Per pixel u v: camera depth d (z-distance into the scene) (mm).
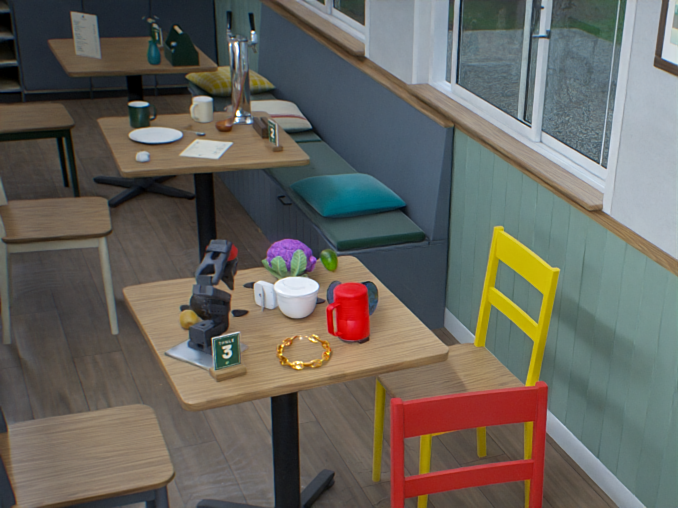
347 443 3698
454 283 4403
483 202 4038
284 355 2703
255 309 2920
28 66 6835
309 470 3534
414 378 3241
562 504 3486
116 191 5660
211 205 4341
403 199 4550
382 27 4661
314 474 3516
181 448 3583
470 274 4248
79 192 5354
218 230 5304
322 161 4989
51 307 4412
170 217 5401
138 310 2855
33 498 2560
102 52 5318
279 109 5335
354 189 4383
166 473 2697
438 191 4246
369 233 4241
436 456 3674
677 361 3074
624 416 3386
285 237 4849
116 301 4513
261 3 6241
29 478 2629
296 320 2882
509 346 4039
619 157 3178
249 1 6460
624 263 3244
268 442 3661
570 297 3565
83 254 4909
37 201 4252
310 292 2843
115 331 4248
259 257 5052
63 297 4503
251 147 4177
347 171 4892
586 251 3426
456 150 4177
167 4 7081
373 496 3436
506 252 3279
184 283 3027
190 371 2591
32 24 6739
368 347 2780
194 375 2576
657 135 2991
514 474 2508
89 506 2631
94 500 2606
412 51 4414
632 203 3156
